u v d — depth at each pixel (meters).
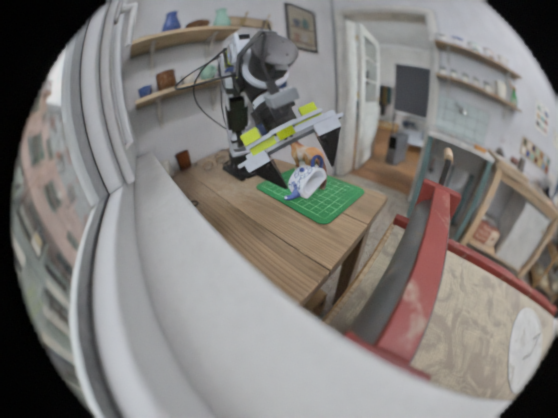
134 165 0.293
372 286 0.298
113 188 0.181
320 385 0.068
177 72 0.599
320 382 0.070
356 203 0.487
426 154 1.030
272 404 0.059
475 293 0.225
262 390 0.066
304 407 0.057
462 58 0.562
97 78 0.079
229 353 0.084
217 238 0.167
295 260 0.349
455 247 0.320
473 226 0.951
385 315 0.162
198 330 0.094
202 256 0.149
